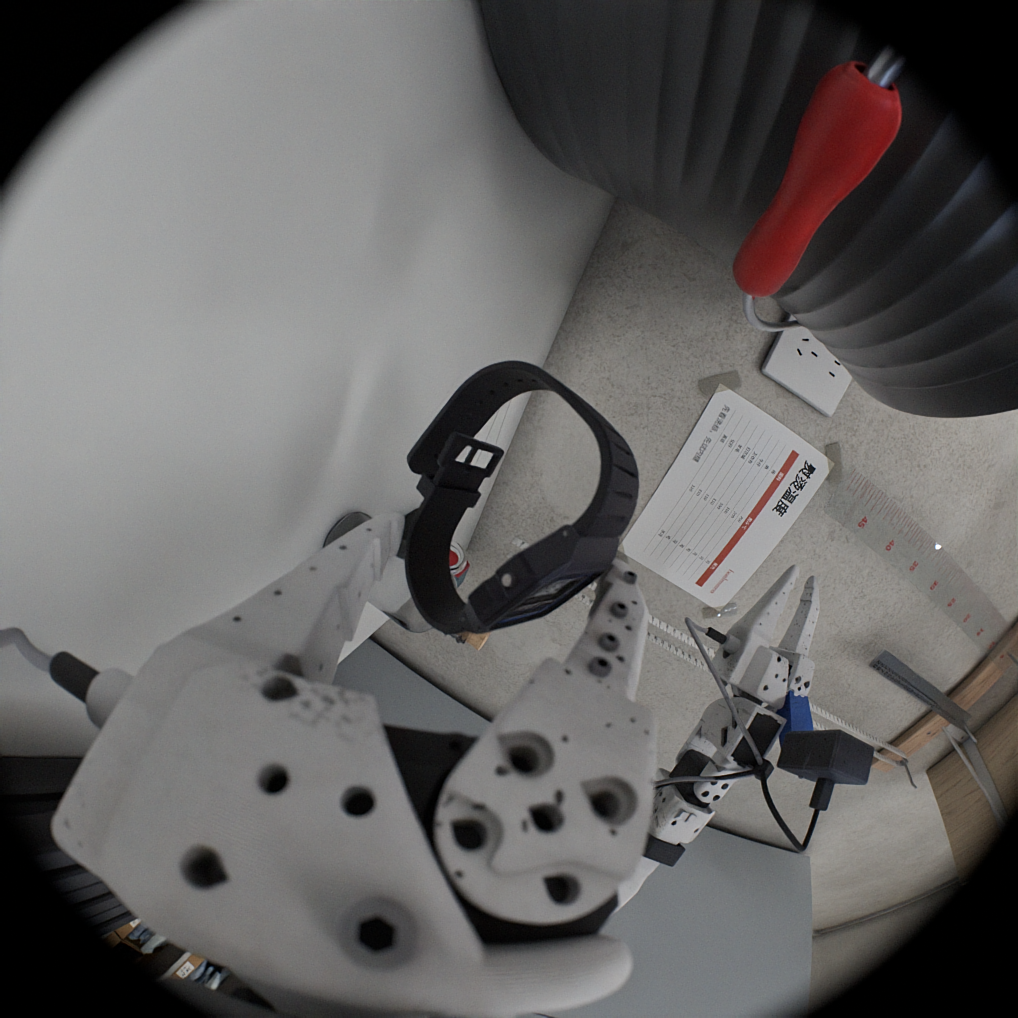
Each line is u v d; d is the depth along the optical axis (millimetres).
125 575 78
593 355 343
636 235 283
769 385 282
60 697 55
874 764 307
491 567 481
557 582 77
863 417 247
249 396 101
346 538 80
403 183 100
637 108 73
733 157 70
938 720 245
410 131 85
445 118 91
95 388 52
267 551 145
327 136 66
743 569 346
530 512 430
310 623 54
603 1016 168
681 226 137
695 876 386
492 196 144
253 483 121
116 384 57
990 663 193
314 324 109
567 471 395
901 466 238
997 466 172
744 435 306
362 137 74
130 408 64
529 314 265
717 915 314
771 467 303
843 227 62
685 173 91
